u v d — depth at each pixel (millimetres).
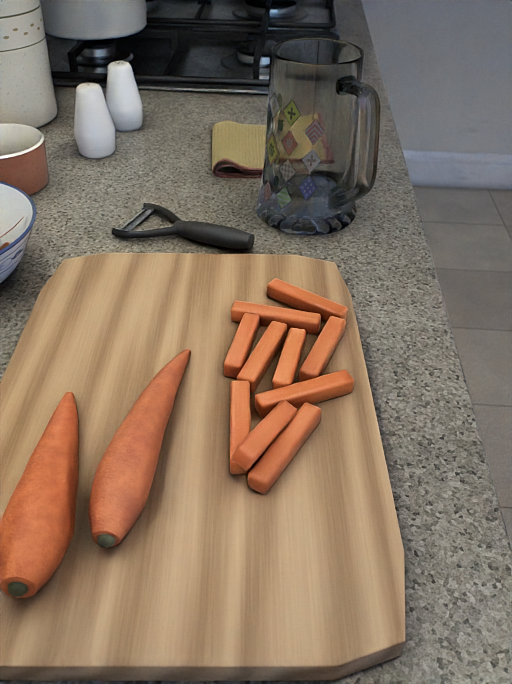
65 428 367
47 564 296
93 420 395
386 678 296
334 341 440
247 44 974
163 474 364
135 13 926
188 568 319
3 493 352
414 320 505
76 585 311
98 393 413
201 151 745
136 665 284
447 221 2500
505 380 1803
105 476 329
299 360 435
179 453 376
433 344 482
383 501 352
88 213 628
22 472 363
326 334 444
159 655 286
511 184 2706
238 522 340
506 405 1727
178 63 980
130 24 926
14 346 472
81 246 581
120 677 290
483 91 2496
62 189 666
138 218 610
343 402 411
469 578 335
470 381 1798
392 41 2404
